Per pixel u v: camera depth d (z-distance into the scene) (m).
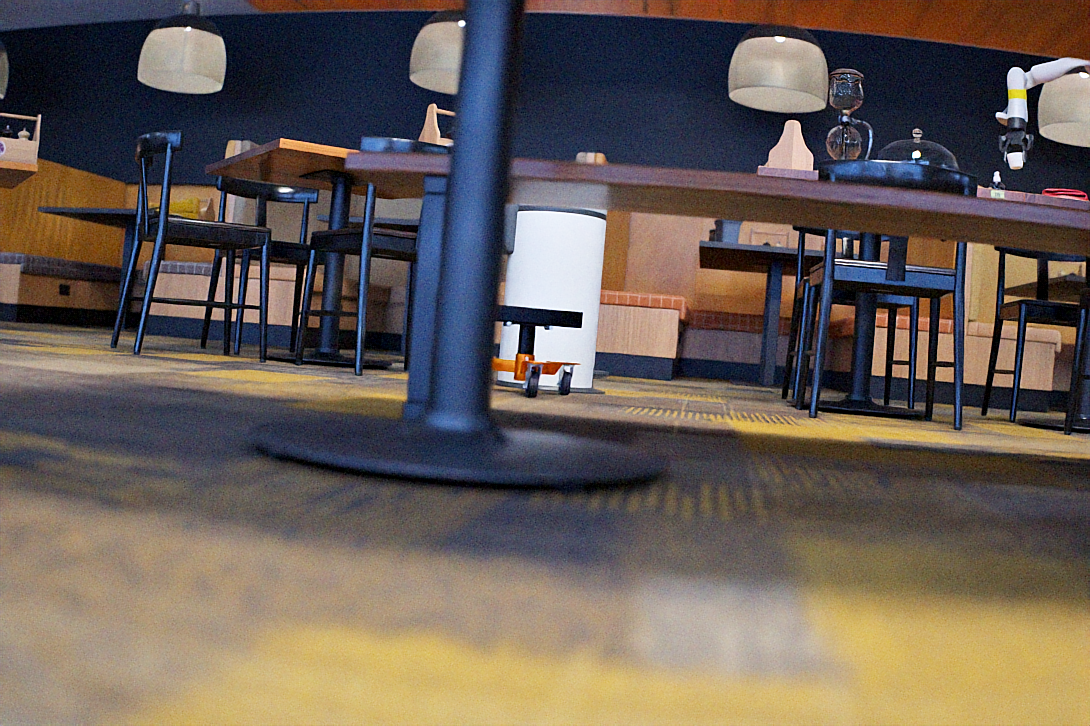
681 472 1.292
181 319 5.667
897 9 1.447
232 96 7.710
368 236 3.114
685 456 1.496
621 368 5.283
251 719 0.362
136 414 1.385
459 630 0.515
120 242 7.746
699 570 0.708
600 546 0.771
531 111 7.343
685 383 5.051
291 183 4.049
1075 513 1.110
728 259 5.836
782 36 5.799
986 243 1.856
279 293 5.557
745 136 7.108
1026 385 4.944
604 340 5.284
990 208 1.564
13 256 5.843
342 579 0.596
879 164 2.753
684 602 0.612
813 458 1.609
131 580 0.532
